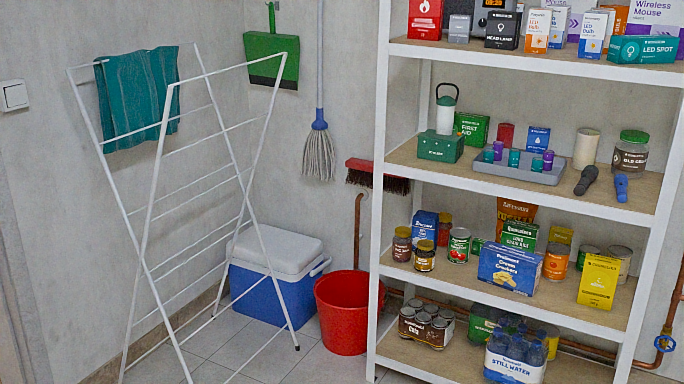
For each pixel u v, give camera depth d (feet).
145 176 7.327
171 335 6.369
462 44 5.846
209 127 8.194
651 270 5.427
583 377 7.088
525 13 6.586
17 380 6.682
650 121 6.368
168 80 6.844
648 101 6.310
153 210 7.568
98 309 7.096
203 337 8.366
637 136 5.920
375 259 6.872
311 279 8.527
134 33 6.730
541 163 5.913
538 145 6.595
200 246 8.550
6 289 6.076
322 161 8.225
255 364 7.865
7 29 5.444
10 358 6.574
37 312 6.296
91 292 6.948
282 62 6.609
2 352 6.616
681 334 7.004
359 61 7.754
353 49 7.735
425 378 7.150
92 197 6.681
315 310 8.878
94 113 6.473
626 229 6.883
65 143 6.230
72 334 6.827
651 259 5.392
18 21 5.520
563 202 5.604
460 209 7.806
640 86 6.297
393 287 8.773
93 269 6.904
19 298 6.083
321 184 8.742
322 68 7.865
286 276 8.132
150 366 7.802
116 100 6.199
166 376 7.634
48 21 5.782
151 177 7.420
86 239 6.727
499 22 5.547
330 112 8.236
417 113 7.277
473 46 5.755
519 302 6.233
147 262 7.664
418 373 7.175
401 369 7.281
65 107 6.142
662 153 6.422
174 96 6.957
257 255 8.279
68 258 6.562
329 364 7.884
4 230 5.782
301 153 8.718
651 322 7.124
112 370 7.451
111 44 6.485
